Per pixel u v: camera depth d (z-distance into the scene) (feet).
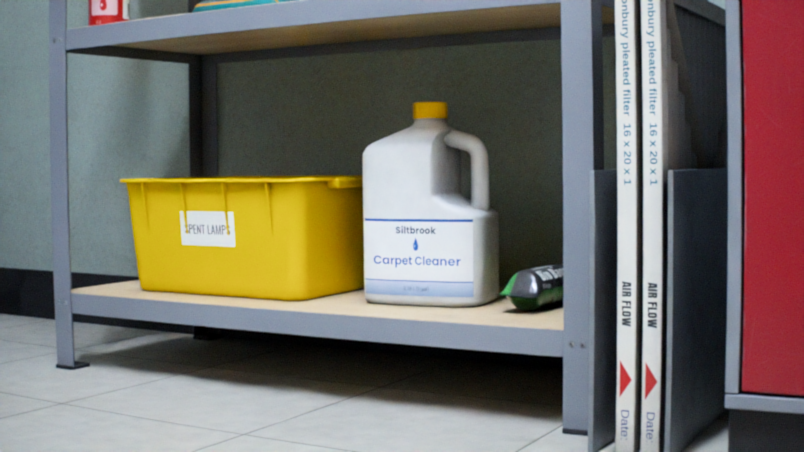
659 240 3.611
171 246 5.238
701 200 3.847
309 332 4.600
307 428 4.167
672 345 3.559
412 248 4.699
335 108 5.900
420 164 4.666
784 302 3.322
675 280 3.571
